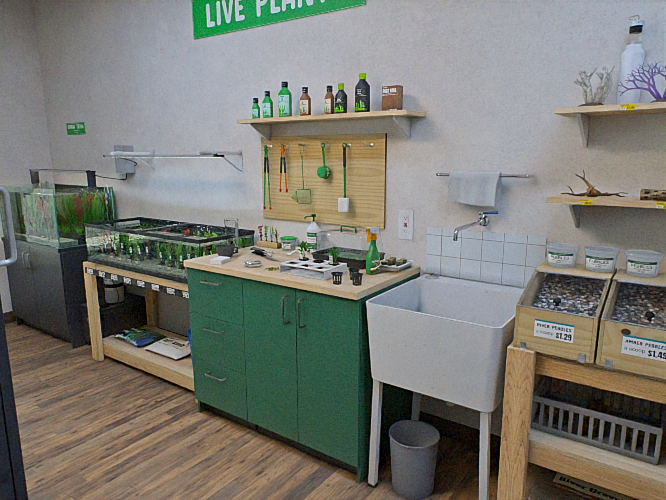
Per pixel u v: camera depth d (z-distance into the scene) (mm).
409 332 1937
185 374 3049
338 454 2254
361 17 2494
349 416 2180
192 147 3388
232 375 2599
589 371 1610
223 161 3235
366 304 2043
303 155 2827
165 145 3551
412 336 1933
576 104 2004
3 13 4101
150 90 3548
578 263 2096
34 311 4043
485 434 1853
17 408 2913
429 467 2107
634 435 1642
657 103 1655
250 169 3107
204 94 3236
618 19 1879
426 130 2391
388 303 2197
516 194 2196
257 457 2431
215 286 2562
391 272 2371
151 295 3854
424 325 1890
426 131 2392
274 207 3021
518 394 1720
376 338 2036
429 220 2458
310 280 2225
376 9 2440
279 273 2358
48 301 3869
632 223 1959
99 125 3990
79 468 2354
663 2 1794
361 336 2098
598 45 1929
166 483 2243
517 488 1779
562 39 1996
